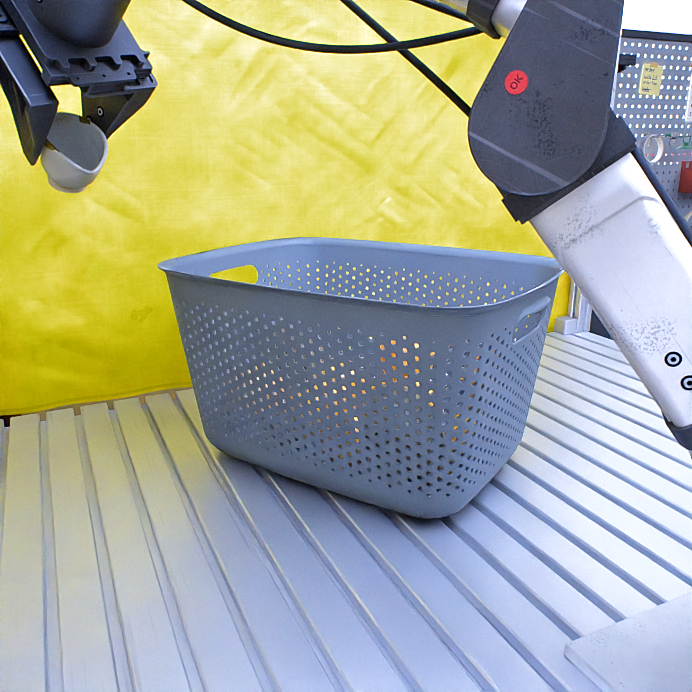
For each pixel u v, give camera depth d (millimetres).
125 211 824
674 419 343
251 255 780
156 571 524
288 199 912
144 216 837
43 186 779
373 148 941
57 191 786
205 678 417
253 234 902
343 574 517
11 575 519
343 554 542
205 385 662
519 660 430
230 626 462
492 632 455
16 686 412
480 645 443
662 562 534
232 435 664
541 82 296
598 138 295
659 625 446
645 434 761
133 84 472
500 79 301
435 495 552
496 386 544
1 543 562
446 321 483
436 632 472
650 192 311
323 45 378
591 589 498
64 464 699
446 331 487
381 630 458
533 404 850
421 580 509
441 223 1025
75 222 801
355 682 413
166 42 788
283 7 839
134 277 851
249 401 627
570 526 580
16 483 660
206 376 655
